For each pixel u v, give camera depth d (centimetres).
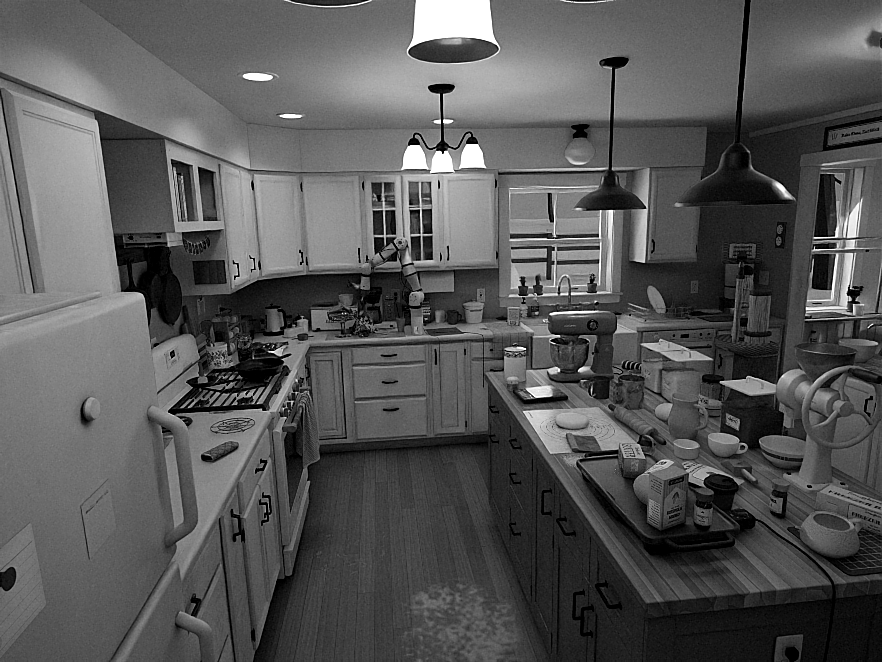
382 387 424.5
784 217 446.9
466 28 77.3
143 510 89.5
